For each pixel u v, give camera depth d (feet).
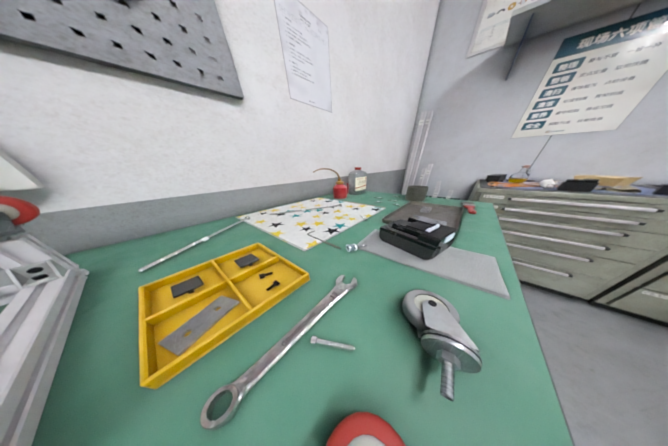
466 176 4.425
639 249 2.200
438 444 0.290
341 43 1.912
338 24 1.801
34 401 0.341
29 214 0.606
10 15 0.656
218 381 0.383
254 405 0.343
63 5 0.748
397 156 4.438
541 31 2.713
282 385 0.373
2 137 0.748
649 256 2.178
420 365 0.403
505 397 0.345
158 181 1.175
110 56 0.844
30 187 0.777
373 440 0.262
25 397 0.350
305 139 2.000
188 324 0.505
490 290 0.621
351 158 2.862
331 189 2.739
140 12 0.864
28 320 0.469
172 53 0.989
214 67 1.145
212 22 1.066
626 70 2.520
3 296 0.625
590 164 3.131
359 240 1.062
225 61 1.177
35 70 0.751
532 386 0.361
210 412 0.330
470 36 3.264
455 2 3.178
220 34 1.112
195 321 0.515
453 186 4.731
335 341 0.463
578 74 2.770
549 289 3.182
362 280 0.700
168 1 0.916
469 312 0.540
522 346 0.439
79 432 0.314
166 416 0.331
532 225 2.752
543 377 0.375
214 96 1.242
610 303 2.640
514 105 3.345
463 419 0.318
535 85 3.080
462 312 0.541
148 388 0.374
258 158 1.652
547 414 0.321
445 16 3.334
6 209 0.571
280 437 0.302
